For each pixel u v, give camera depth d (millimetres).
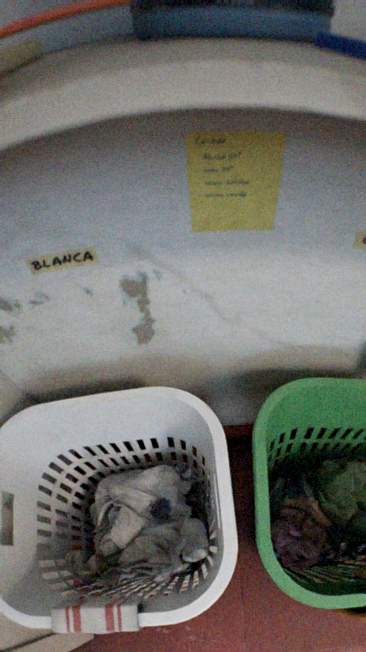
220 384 726
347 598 438
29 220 286
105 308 460
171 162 251
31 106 54
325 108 66
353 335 564
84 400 504
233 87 60
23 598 479
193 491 841
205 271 411
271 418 526
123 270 393
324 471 677
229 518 463
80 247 343
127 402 514
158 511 671
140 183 271
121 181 265
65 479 711
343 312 503
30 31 75
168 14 57
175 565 649
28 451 564
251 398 801
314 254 385
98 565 623
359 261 393
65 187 257
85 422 554
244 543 989
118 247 354
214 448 486
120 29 99
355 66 58
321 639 924
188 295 455
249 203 308
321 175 268
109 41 90
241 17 58
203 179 274
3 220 275
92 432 593
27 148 198
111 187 270
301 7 50
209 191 290
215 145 235
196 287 440
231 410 860
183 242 360
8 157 201
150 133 215
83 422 553
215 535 662
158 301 461
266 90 61
